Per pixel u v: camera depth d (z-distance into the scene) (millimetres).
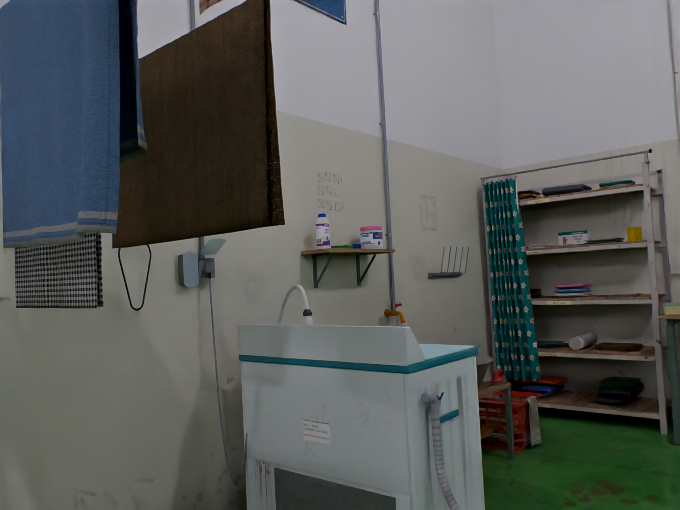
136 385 2267
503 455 3511
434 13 4245
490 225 4483
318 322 3084
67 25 920
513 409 3539
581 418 4277
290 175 2994
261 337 2343
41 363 2002
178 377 2412
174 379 2397
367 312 3411
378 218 3554
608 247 3991
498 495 2887
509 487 2986
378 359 1959
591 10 4484
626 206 4326
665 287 4154
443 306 4074
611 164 4394
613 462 3282
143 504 2256
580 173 4543
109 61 832
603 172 4432
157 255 2374
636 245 3875
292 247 2972
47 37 971
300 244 3018
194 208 1240
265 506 2339
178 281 2442
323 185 3185
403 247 3741
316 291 3088
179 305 2438
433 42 4206
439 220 4108
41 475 1978
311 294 3057
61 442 2036
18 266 1866
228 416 2595
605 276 4425
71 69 914
